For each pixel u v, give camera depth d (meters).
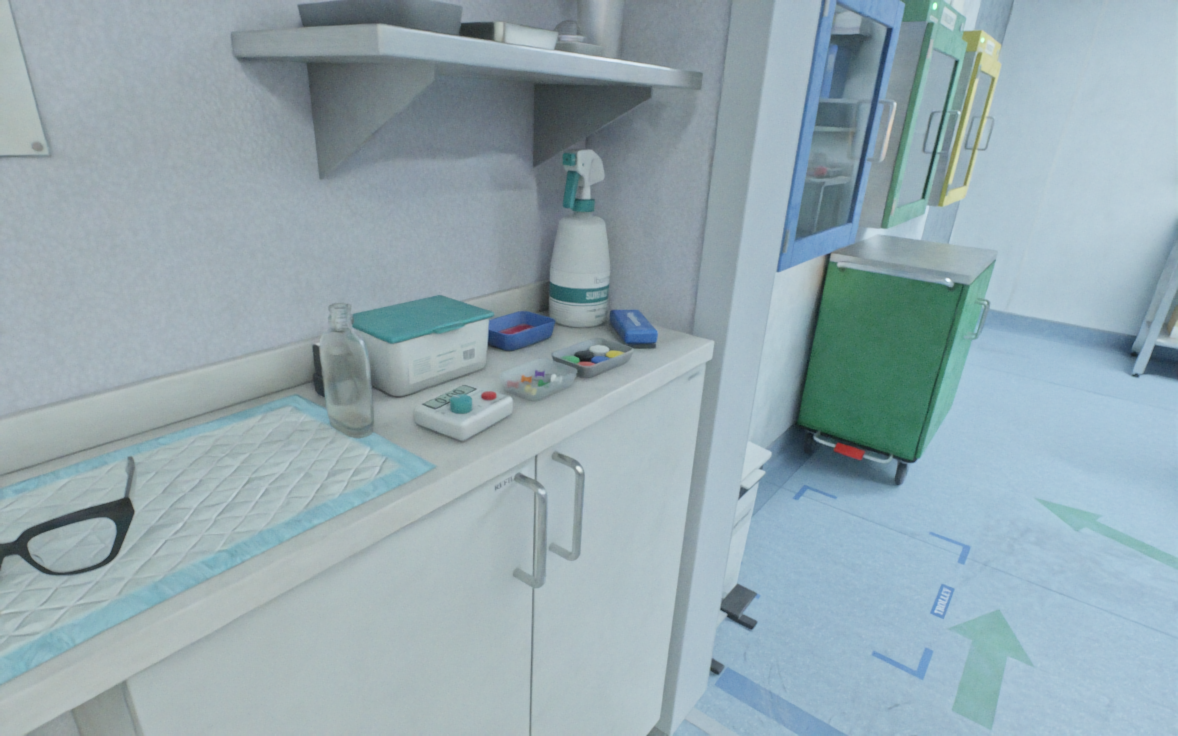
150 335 0.634
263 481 0.566
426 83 0.579
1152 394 3.312
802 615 1.715
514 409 0.729
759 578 1.845
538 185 1.013
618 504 0.898
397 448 0.631
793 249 1.449
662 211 1.022
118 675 0.403
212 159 0.634
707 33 0.899
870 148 1.698
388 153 0.787
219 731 0.482
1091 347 3.996
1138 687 1.544
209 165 0.634
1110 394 3.285
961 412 2.990
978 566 1.942
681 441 1.010
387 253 0.826
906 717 1.435
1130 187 3.716
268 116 0.665
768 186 0.974
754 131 0.890
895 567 1.920
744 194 0.925
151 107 0.583
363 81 0.631
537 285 1.053
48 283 0.559
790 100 0.951
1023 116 3.923
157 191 0.605
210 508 0.526
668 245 1.033
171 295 0.639
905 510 2.206
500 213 0.964
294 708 0.534
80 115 0.545
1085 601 1.819
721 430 1.101
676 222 1.012
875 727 1.407
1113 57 3.606
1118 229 3.800
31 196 0.534
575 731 0.996
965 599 1.804
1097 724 1.441
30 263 0.546
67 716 0.672
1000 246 4.183
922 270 2.067
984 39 2.577
